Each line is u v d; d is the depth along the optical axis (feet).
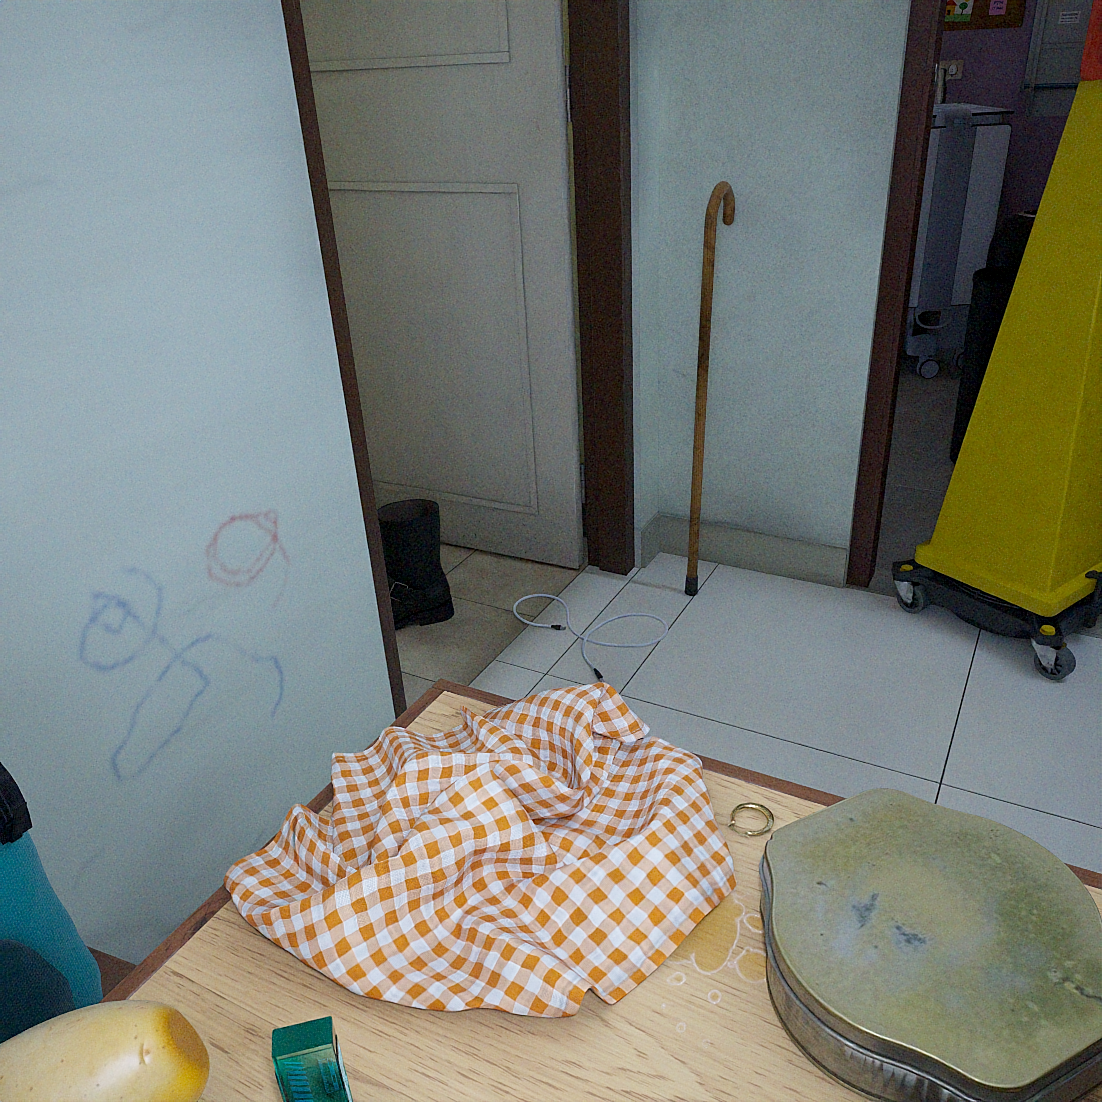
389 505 6.778
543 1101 1.286
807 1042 1.305
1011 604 6.326
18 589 2.892
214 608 3.615
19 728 2.982
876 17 5.474
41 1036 1.170
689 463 7.343
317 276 3.771
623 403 6.807
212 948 1.535
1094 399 5.674
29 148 2.672
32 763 3.046
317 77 6.648
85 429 2.991
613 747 1.884
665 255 6.702
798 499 7.037
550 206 6.302
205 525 3.499
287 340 3.691
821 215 6.089
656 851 1.552
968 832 1.496
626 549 7.370
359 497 4.264
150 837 3.545
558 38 5.831
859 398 6.489
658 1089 1.293
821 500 6.952
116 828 3.396
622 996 1.416
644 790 1.761
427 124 6.435
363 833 1.709
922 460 9.182
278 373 3.682
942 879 1.416
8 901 2.080
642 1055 1.338
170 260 3.152
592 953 1.479
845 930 1.344
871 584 7.184
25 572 2.901
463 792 1.615
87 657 3.155
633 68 5.911
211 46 3.138
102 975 2.706
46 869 3.167
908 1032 1.203
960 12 15.844
